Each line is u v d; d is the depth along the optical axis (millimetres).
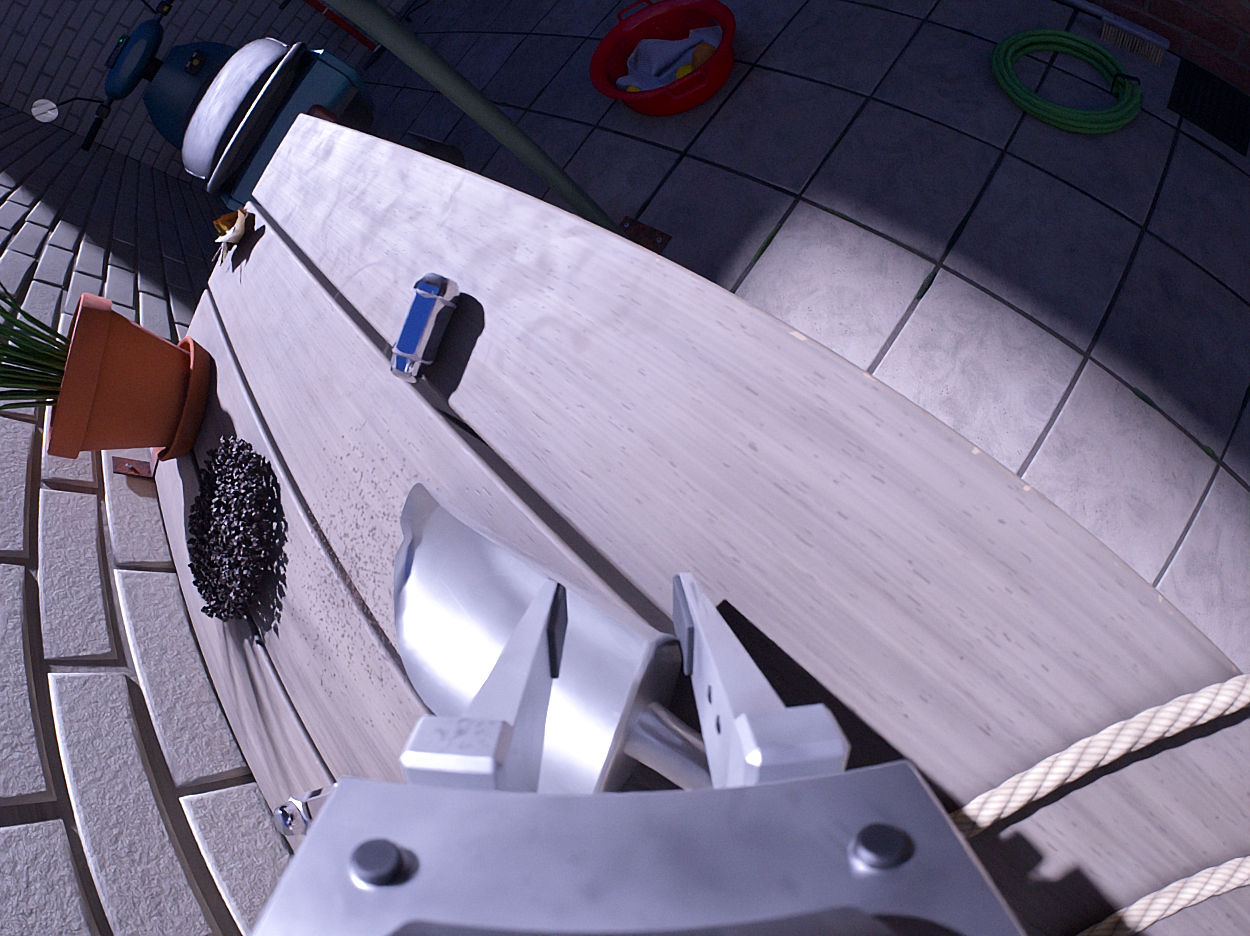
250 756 289
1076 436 681
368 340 266
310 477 274
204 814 240
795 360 160
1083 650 110
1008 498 126
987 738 119
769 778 66
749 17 1059
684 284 181
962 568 130
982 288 778
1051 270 718
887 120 879
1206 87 525
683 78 968
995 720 118
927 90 841
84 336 266
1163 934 73
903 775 57
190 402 361
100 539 345
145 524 400
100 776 202
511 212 227
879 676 136
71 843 155
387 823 51
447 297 219
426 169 268
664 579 170
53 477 338
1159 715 89
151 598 345
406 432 237
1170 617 98
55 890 125
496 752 68
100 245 764
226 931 186
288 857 258
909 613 135
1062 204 709
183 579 371
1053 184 717
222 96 622
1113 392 653
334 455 265
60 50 985
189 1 1290
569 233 209
